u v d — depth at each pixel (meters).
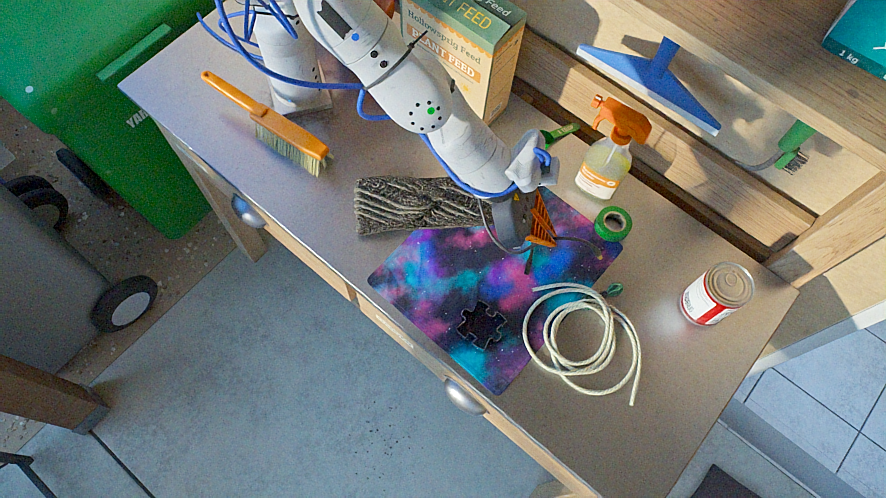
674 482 0.982
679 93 0.952
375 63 0.680
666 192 1.219
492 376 1.035
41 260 1.505
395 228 1.128
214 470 1.800
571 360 1.051
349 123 1.221
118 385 1.886
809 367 1.951
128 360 1.915
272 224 1.223
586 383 1.037
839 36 0.634
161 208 1.838
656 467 0.988
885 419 1.894
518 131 1.222
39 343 1.712
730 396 1.033
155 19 1.331
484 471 1.814
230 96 1.156
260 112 1.146
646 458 0.993
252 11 0.987
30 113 1.246
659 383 1.039
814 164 0.980
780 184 1.056
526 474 1.813
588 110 1.200
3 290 1.469
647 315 1.084
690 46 0.669
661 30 0.679
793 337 1.335
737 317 1.086
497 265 1.110
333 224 1.137
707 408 1.025
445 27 1.026
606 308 1.067
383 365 1.925
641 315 1.084
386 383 1.905
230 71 1.262
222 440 1.832
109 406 1.862
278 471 1.802
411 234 1.130
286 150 1.195
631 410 1.021
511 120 1.231
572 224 1.144
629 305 1.090
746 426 1.874
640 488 0.976
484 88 1.078
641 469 0.987
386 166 1.186
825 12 0.674
